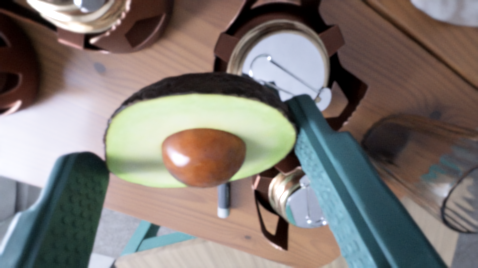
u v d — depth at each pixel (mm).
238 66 132
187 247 330
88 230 78
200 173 69
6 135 192
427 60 177
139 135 69
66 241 69
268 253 282
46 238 63
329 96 134
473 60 179
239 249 276
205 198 235
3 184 952
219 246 332
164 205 237
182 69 173
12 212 1091
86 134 195
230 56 139
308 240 273
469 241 1390
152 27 157
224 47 136
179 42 164
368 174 57
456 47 174
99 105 183
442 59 180
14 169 208
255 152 85
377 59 175
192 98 54
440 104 196
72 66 168
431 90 189
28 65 155
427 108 197
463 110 199
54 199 70
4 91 174
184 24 158
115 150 77
